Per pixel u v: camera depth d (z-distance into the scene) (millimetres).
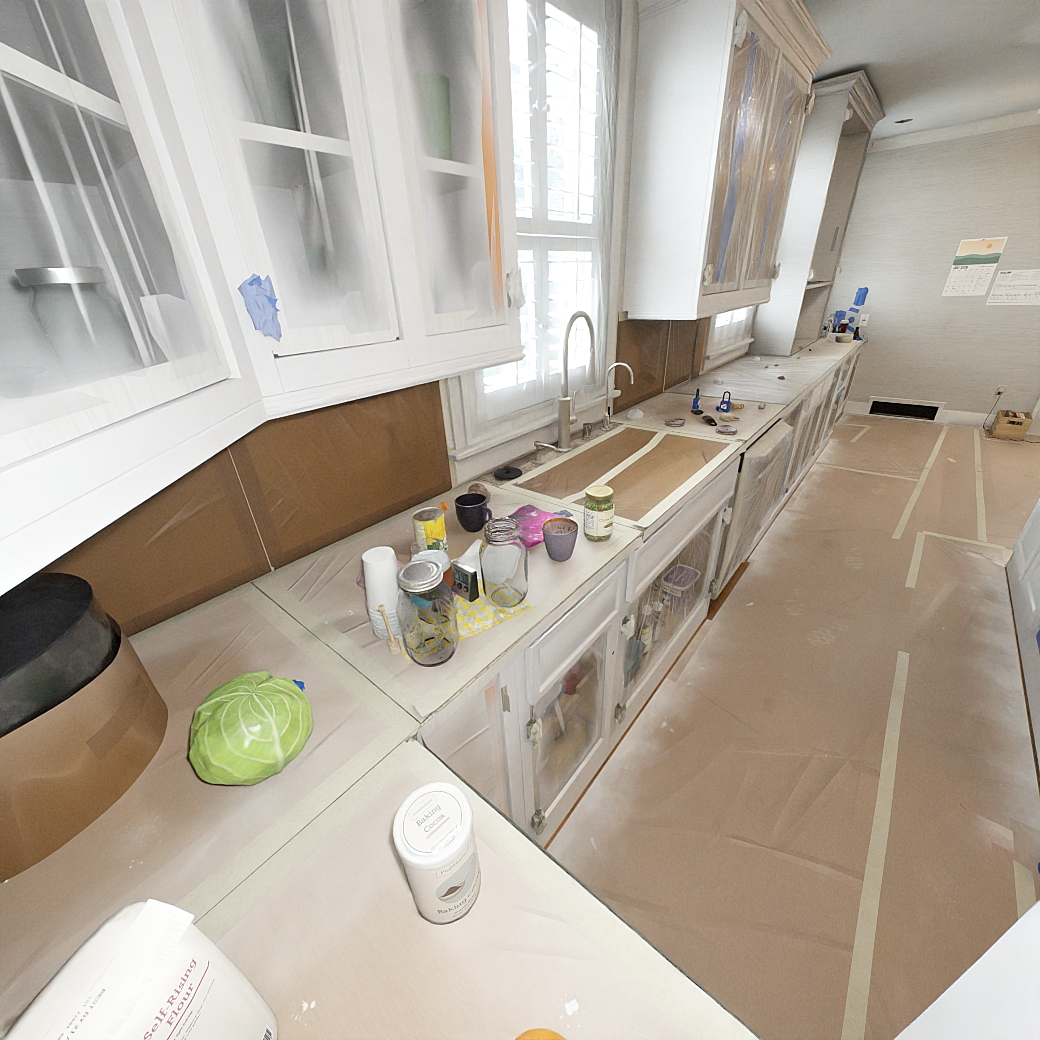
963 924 1155
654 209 1772
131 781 625
